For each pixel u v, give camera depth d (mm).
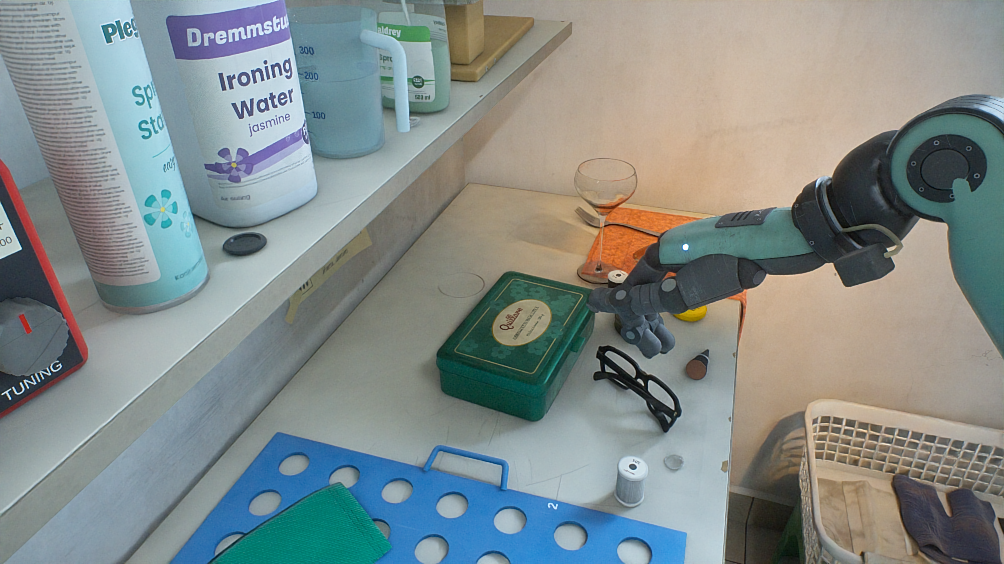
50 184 506
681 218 1226
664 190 1271
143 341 340
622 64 1175
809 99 1107
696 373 854
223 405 770
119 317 358
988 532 1229
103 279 351
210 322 353
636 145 1243
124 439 301
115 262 343
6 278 271
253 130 414
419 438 777
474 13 726
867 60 1051
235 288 381
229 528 670
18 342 267
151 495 685
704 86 1150
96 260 344
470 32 721
